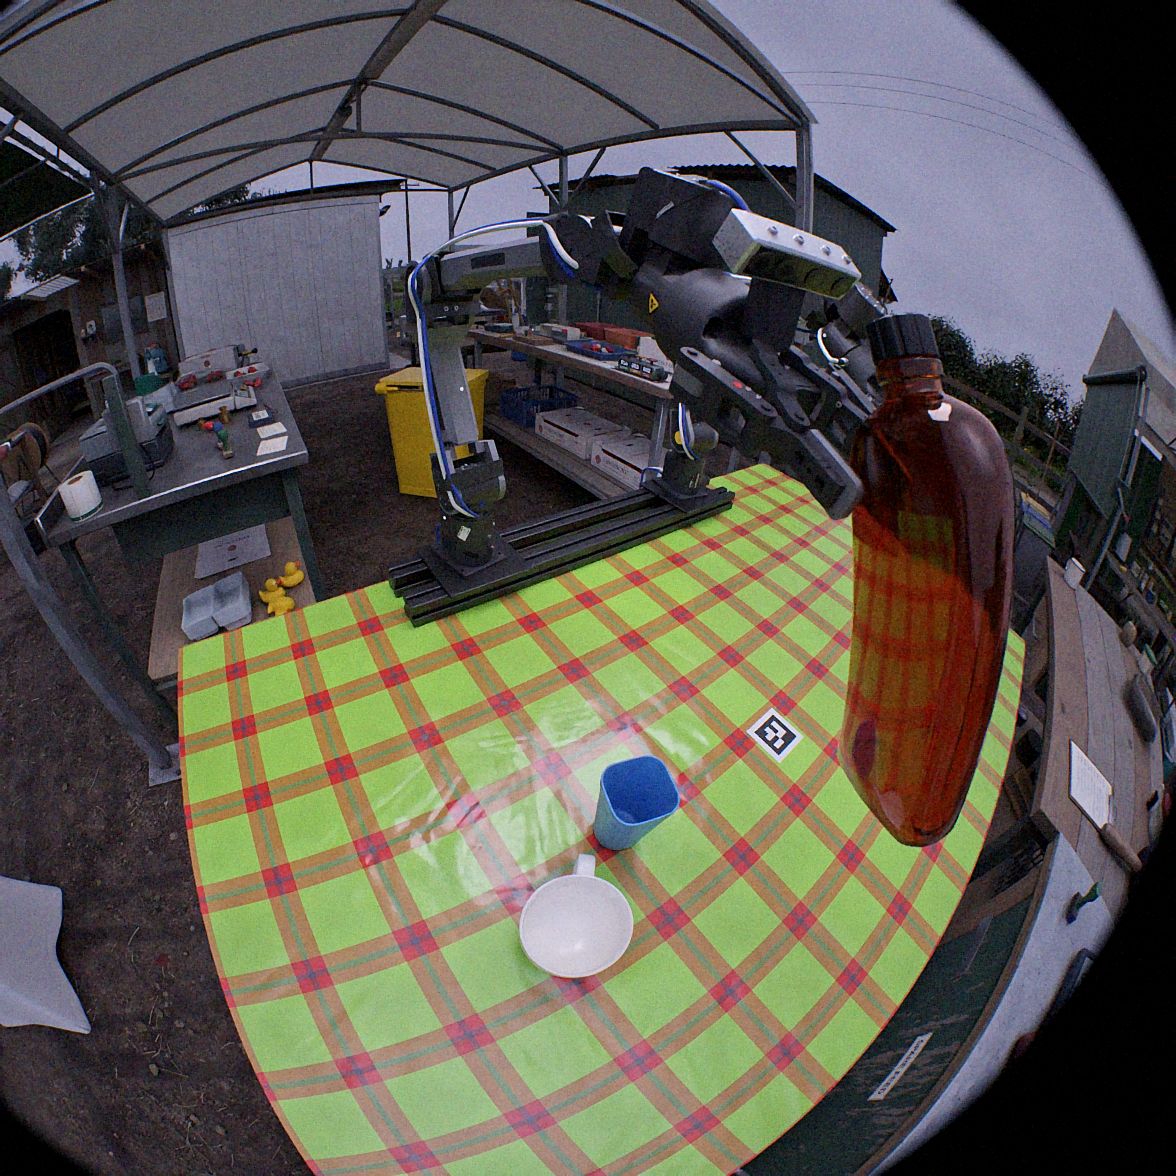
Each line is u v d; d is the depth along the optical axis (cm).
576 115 169.5
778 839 36.1
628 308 374.4
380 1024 24.1
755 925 29.0
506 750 48.9
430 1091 18.7
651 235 24.2
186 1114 27.2
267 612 143.1
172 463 103.0
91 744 119.1
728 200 19.3
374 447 330.4
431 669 59.1
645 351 174.4
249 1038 20.4
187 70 69.6
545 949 29.8
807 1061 14.3
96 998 47.0
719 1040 19.9
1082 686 31.0
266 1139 29.1
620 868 36.7
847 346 43.9
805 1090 11.3
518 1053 22.1
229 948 27.9
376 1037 23.0
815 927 26.7
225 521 106.3
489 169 284.5
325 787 44.5
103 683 93.3
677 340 23.4
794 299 17.8
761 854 35.2
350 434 357.6
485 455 63.7
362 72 135.1
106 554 223.4
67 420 555.0
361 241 453.6
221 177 226.7
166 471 98.8
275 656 60.4
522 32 97.3
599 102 148.2
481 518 64.3
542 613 67.6
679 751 47.3
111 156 99.5
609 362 180.6
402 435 243.5
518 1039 23.2
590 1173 9.9
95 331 435.8
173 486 90.6
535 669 58.8
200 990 62.5
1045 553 132.4
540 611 67.9
